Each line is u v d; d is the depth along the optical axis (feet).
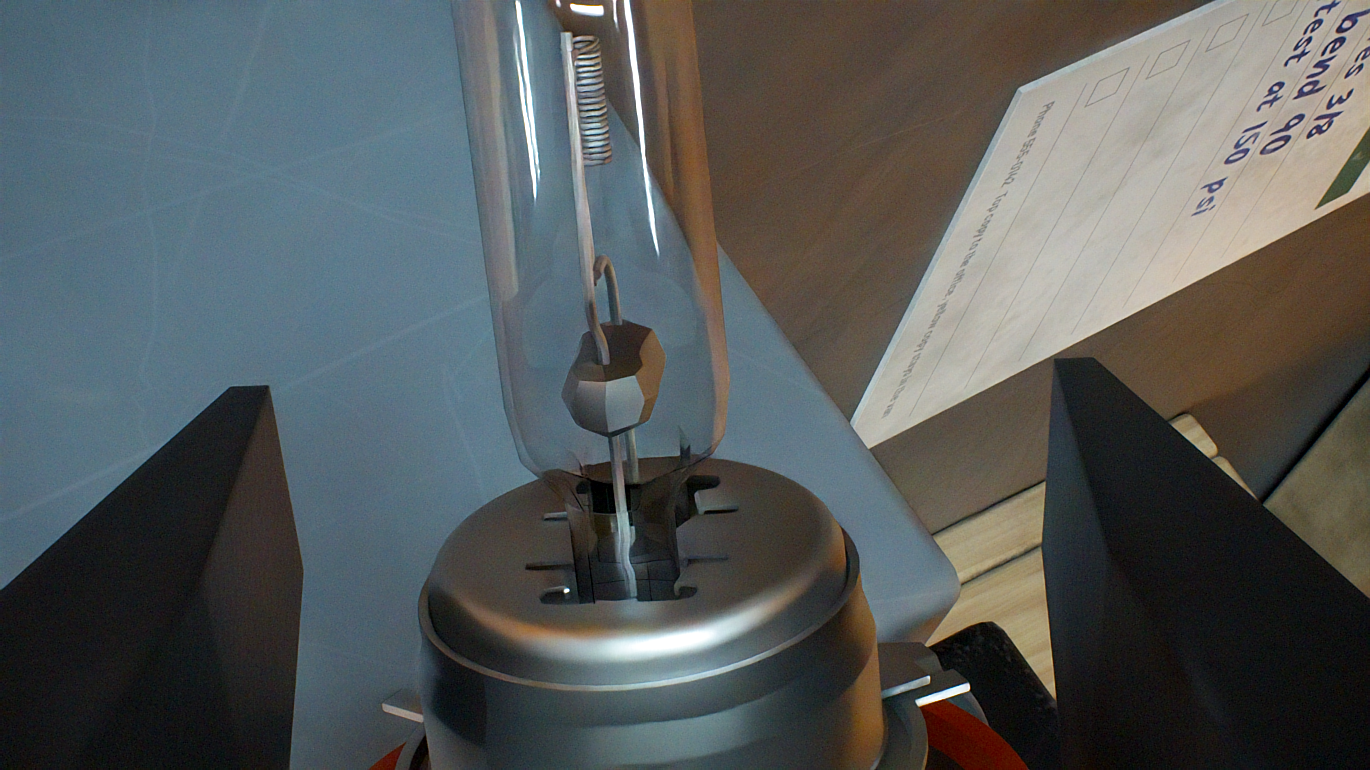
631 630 0.320
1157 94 1.441
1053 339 1.670
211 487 0.324
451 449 0.563
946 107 1.305
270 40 0.610
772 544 0.336
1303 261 1.874
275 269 0.575
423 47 0.623
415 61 0.620
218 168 0.585
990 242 1.472
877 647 0.368
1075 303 1.640
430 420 0.566
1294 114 1.599
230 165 0.587
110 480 0.534
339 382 0.564
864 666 0.336
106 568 0.305
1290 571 0.293
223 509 0.318
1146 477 0.316
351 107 0.606
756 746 0.324
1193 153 1.549
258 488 0.341
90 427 0.540
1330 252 1.896
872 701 0.341
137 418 0.544
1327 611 0.284
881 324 1.488
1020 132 1.372
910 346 1.530
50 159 0.573
